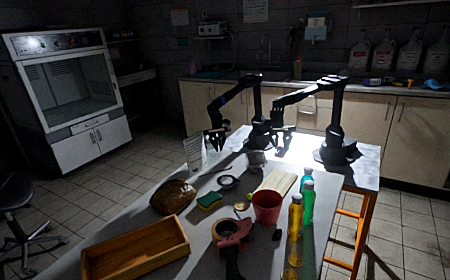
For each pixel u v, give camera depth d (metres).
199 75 2.846
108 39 3.548
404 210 1.975
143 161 2.975
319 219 0.879
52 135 2.531
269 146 1.512
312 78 2.347
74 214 2.193
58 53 2.444
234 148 1.538
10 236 2.004
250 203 0.979
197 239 0.834
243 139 1.645
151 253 0.782
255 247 0.789
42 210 2.273
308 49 2.629
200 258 0.766
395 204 2.042
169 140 3.466
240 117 2.714
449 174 2.114
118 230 0.895
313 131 2.353
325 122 2.259
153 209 0.985
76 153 2.761
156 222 0.846
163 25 3.455
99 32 2.755
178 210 0.946
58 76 3.044
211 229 0.798
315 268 0.711
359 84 2.079
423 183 2.055
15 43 2.139
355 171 1.232
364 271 1.536
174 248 0.743
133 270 0.697
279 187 1.046
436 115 1.820
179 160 2.938
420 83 1.984
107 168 2.882
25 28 2.705
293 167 1.191
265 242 0.804
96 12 3.335
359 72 2.290
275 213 0.827
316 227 0.847
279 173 1.137
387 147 2.080
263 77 2.883
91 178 2.710
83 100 3.361
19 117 2.613
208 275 0.713
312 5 2.443
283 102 1.048
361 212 1.650
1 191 1.599
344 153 1.317
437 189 2.093
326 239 0.799
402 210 1.976
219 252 0.737
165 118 4.243
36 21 2.780
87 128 2.820
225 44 3.094
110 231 0.893
